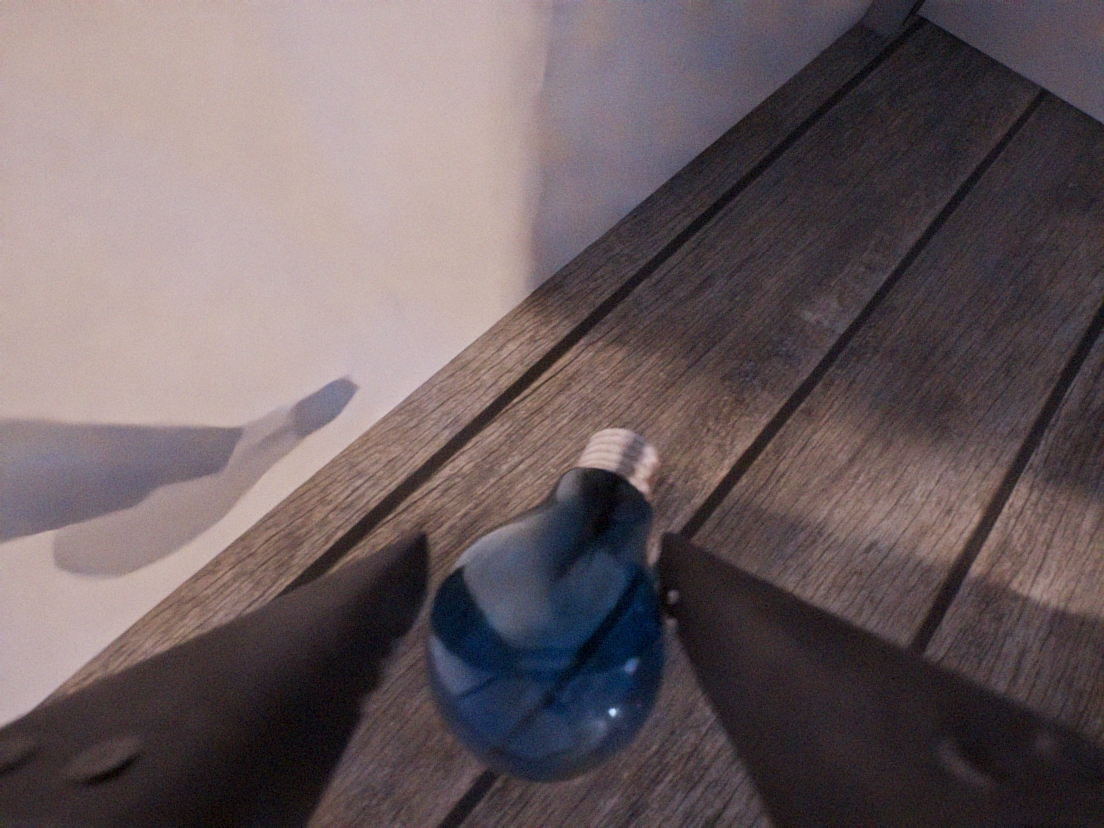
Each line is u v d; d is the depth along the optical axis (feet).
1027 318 1.035
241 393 0.530
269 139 0.364
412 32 0.390
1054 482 0.901
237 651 0.201
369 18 0.357
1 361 0.331
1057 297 1.063
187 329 0.424
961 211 1.132
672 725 0.707
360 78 0.384
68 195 0.296
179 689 0.174
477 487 0.806
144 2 0.263
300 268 0.471
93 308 0.353
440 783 0.658
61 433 0.402
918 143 1.204
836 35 1.294
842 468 0.874
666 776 0.683
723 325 0.962
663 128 0.878
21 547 0.452
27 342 0.335
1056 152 1.237
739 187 1.099
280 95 0.348
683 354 0.931
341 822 0.634
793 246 1.050
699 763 0.692
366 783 0.651
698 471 0.849
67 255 0.317
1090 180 1.210
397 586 0.314
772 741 0.199
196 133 0.325
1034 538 0.858
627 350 0.923
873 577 0.809
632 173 0.913
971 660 0.775
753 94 1.120
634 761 0.687
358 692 0.247
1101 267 1.107
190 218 0.360
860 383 0.941
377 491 0.789
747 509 0.832
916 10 1.376
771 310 0.985
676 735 0.702
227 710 0.168
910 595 0.803
